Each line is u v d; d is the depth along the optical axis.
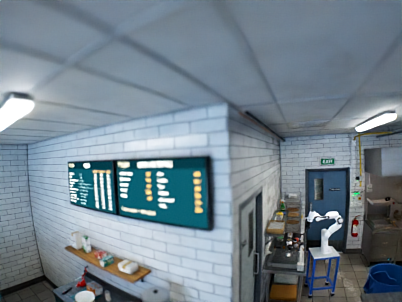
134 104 1.374
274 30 0.564
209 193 1.447
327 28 0.519
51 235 2.838
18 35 0.425
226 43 0.652
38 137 2.539
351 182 4.001
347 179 4.087
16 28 0.393
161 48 0.665
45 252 3.056
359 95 1.190
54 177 2.676
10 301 2.269
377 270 2.172
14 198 2.978
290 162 4.690
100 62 0.711
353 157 4.015
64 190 2.522
